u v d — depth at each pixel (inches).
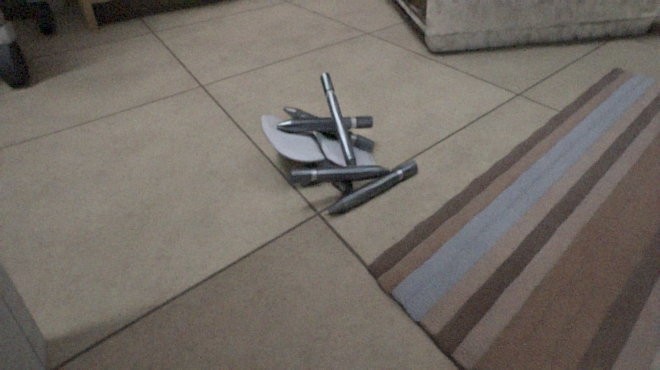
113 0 39.00
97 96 26.17
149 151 20.35
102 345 11.65
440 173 17.98
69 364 11.23
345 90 25.57
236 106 24.24
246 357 11.20
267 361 11.08
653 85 24.10
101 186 18.03
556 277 12.78
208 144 20.72
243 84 26.93
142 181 18.24
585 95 23.34
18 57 27.75
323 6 43.65
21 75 27.46
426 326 11.57
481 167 18.25
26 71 28.56
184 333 11.87
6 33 26.31
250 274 13.63
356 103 24.00
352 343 11.44
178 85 27.20
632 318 11.52
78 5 48.23
